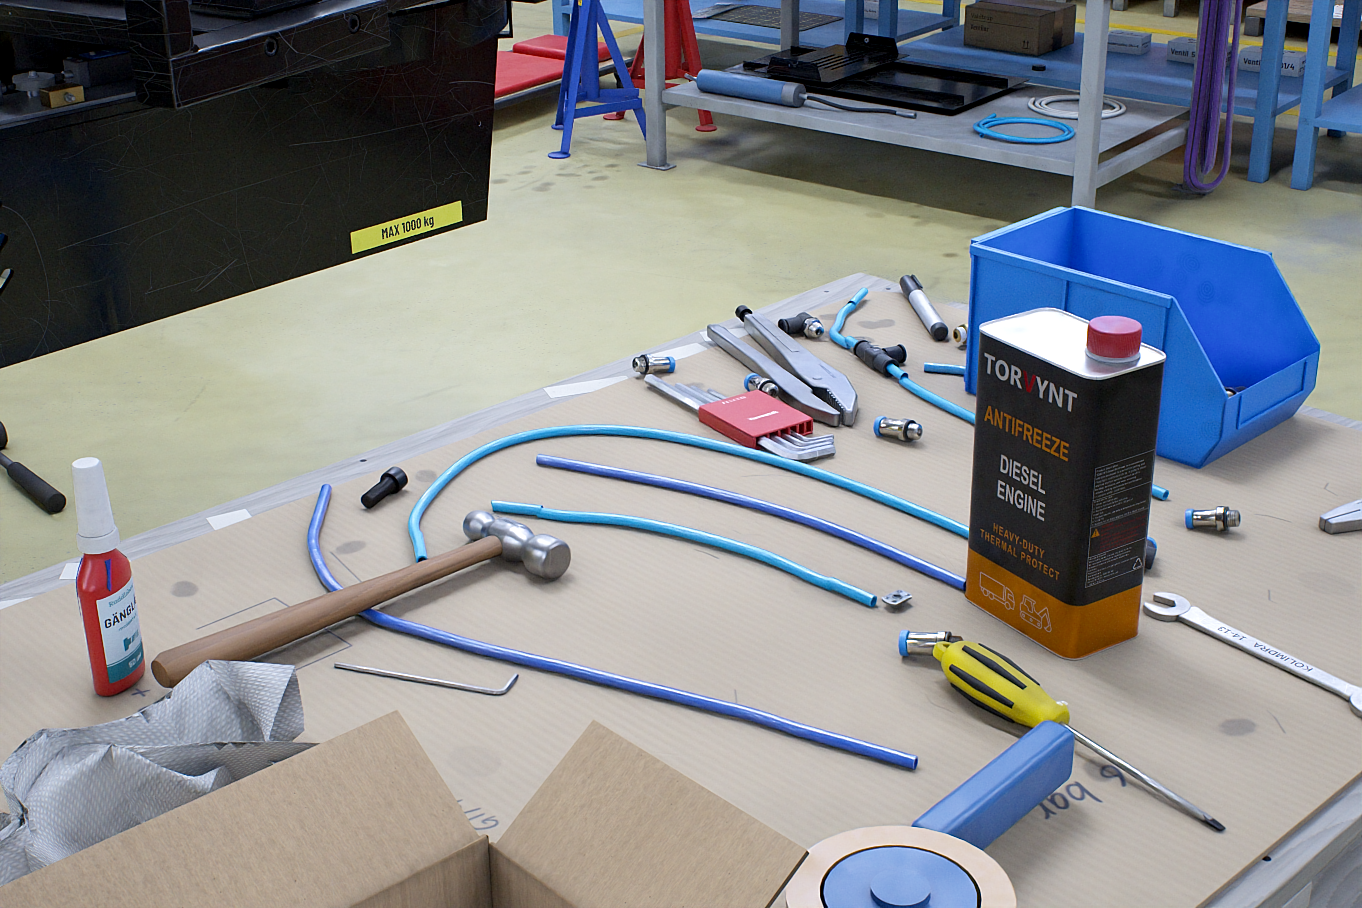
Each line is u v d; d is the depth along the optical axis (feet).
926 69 15.758
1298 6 20.151
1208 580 4.170
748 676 3.827
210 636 3.812
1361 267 13.254
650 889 2.553
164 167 6.845
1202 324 5.098
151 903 2.474
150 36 5.528
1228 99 14.390
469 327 12.396
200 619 4.072
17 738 3.652
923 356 5.420
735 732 3.639
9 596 4.213
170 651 3.754
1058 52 16.932
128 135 6.700
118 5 6.265
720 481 4.673
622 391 5.212
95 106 6.601
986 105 14.942
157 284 6.960
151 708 3.296
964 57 16.795
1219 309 5.046
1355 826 3.388
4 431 10.654
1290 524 4.415
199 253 7.058
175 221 6.942
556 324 12.425
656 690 3.744
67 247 6.644
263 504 4.626
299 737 3.643
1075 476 3.706
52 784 3.122
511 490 4.642
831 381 5.128
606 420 5.029
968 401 5.114
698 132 16.836
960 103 14.773
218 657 3.776
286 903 2.543
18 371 11.796
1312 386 4.904
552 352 11.964
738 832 2.548
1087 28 12.924
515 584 4.198
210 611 4.104
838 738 3.572
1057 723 3.381
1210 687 3.763
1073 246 5.328
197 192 6.978
